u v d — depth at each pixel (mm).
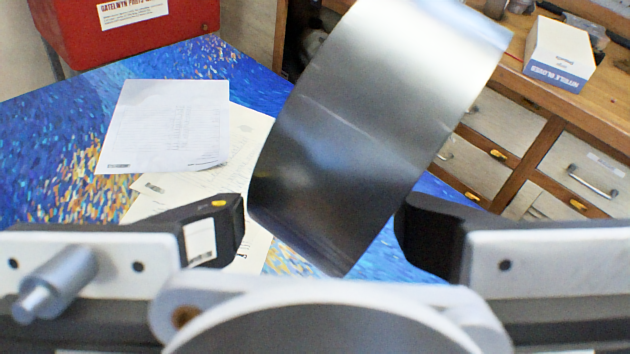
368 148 115
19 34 1185
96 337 71
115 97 729
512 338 69
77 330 71
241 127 711
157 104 728
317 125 118
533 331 68
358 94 115
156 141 656
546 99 775
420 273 539
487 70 114
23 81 1282
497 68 821
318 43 1835
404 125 112
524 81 791
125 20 1004
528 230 76
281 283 59
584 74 736
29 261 76
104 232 79
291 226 141
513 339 69
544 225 78
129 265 75
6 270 77
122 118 687
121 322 70
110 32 994
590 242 72
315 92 118
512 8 1074
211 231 124
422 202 131
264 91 805
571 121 758
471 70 113
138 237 76
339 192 121
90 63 1003
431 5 125
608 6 1071
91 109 695
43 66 1305
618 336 68
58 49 1013
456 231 81
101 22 959
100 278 77
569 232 74
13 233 78
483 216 114
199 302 57
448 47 116
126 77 780
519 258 73
